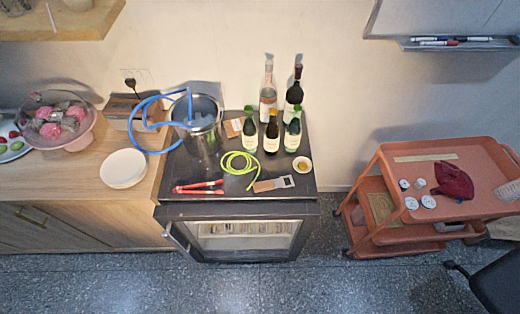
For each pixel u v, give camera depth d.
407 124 1.278
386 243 1.208
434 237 1.199
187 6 0.789
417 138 1.377
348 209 1.678
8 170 0.962
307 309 1.455
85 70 0.978
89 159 0.992
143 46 0.899
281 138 1.057
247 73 1.003
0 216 1.067
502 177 1.109
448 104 1.165
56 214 1.059
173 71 0.989
